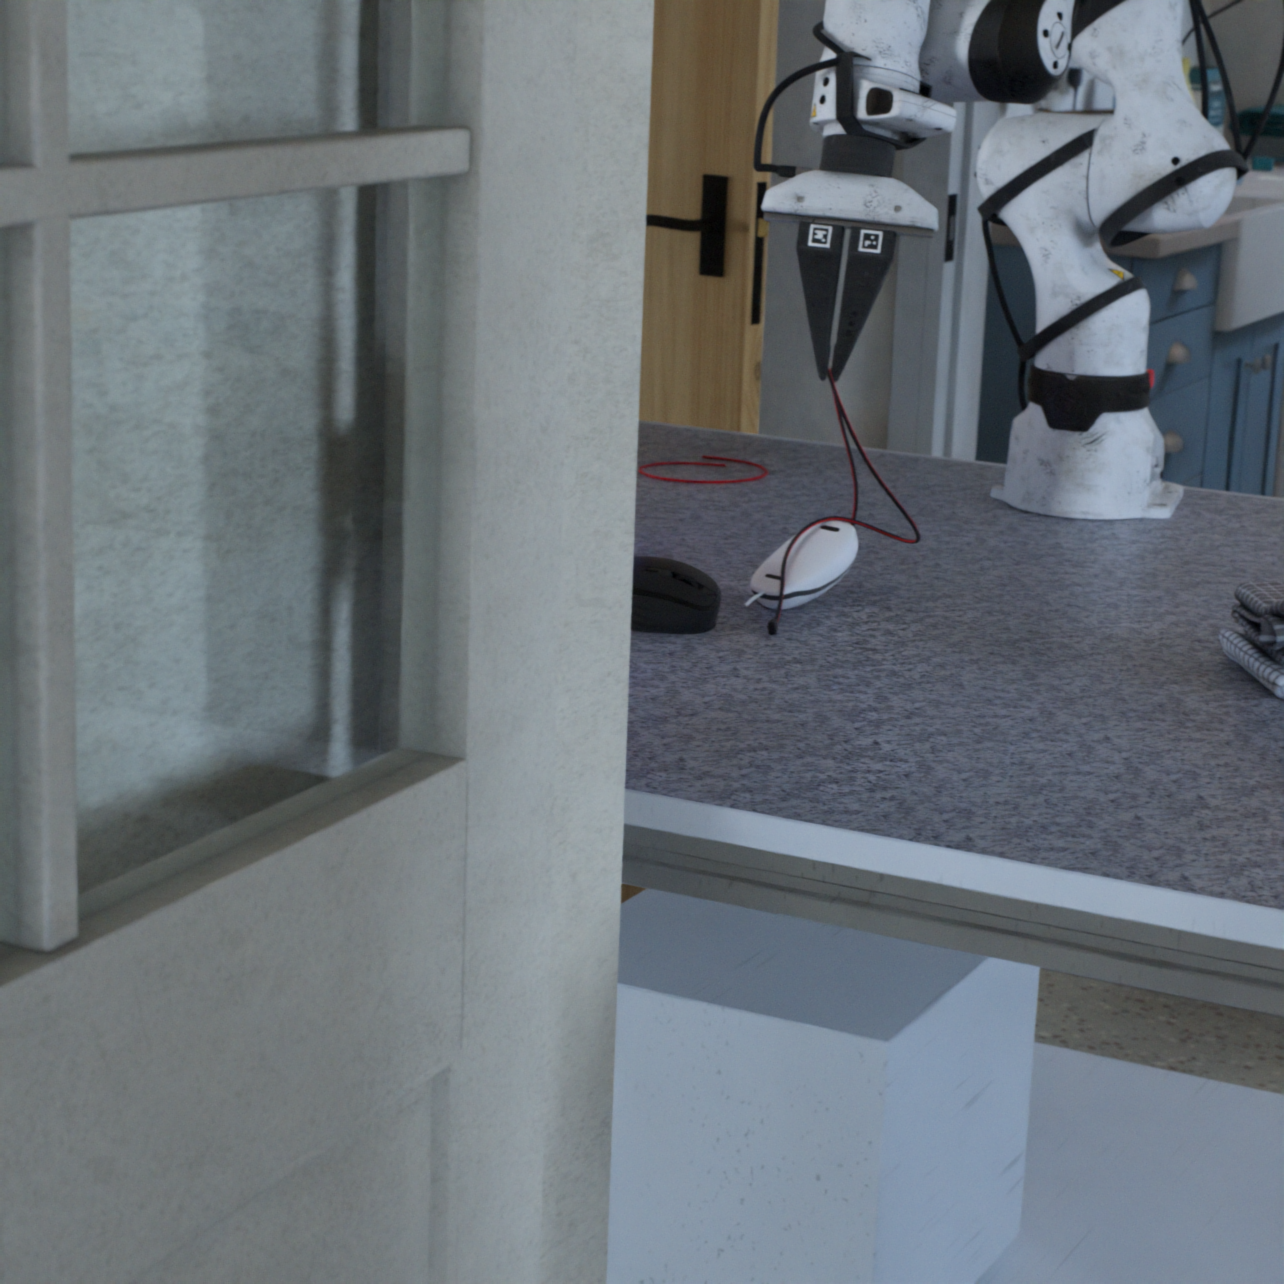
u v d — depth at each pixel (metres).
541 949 1.576
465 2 1.378
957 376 3.979
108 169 1.129
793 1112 2.339
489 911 1.512
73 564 1.146
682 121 3.839
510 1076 1.563
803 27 3.943
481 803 1.486
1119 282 2.800
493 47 1.386
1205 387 5.774
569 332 1.580
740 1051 2.350
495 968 1.528
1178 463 5.681
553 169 1.460
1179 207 2.743
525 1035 1.573
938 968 2.457
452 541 1.443
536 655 1.520
